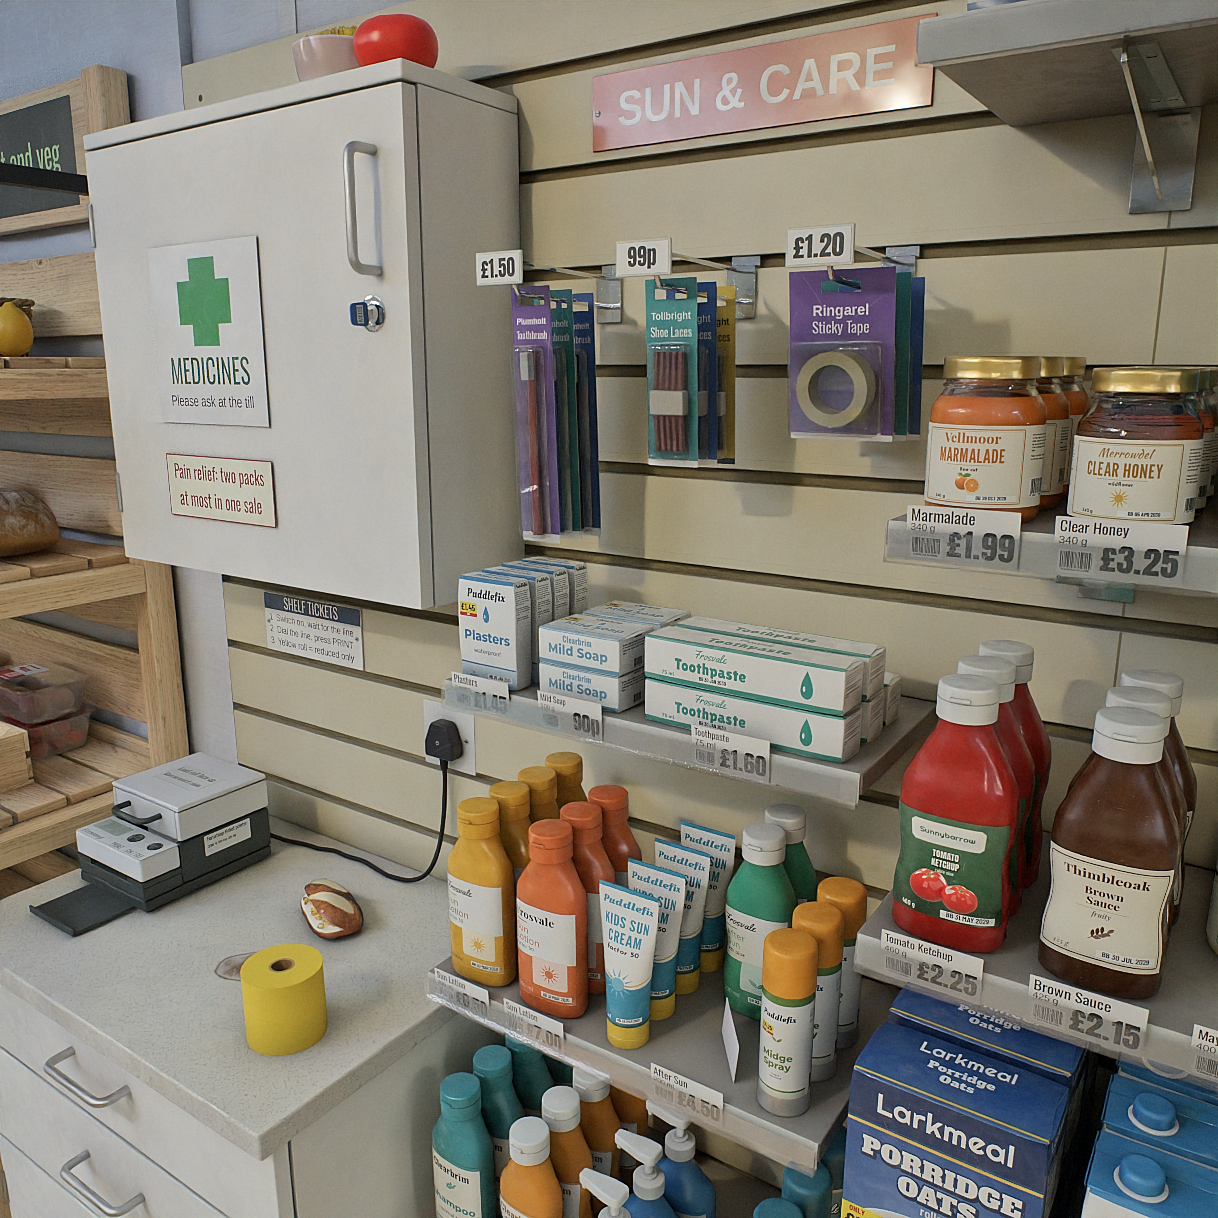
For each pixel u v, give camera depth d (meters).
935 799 0.690
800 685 0.783
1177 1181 0.645
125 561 1.537
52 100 1.463
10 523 1.442
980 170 0.817
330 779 1.445
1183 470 0.581
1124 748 0.619
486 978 0.996
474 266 1.030
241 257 1.083
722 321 0.904
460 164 0.994
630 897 0.891
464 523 1.068
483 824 0.964
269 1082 0.957
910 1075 0.720
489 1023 1.171
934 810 0.691
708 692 0.832
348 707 1.393
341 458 1.058
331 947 1.184
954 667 0.907
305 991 0.994
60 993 1.092
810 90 0.879
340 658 1.377
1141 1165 0.642
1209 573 0.565
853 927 0.879
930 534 0.647
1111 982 0.648
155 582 1.533
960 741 0.677
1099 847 0.635
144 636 1.553
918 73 0.827
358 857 1.392
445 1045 1.108
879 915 0.752
